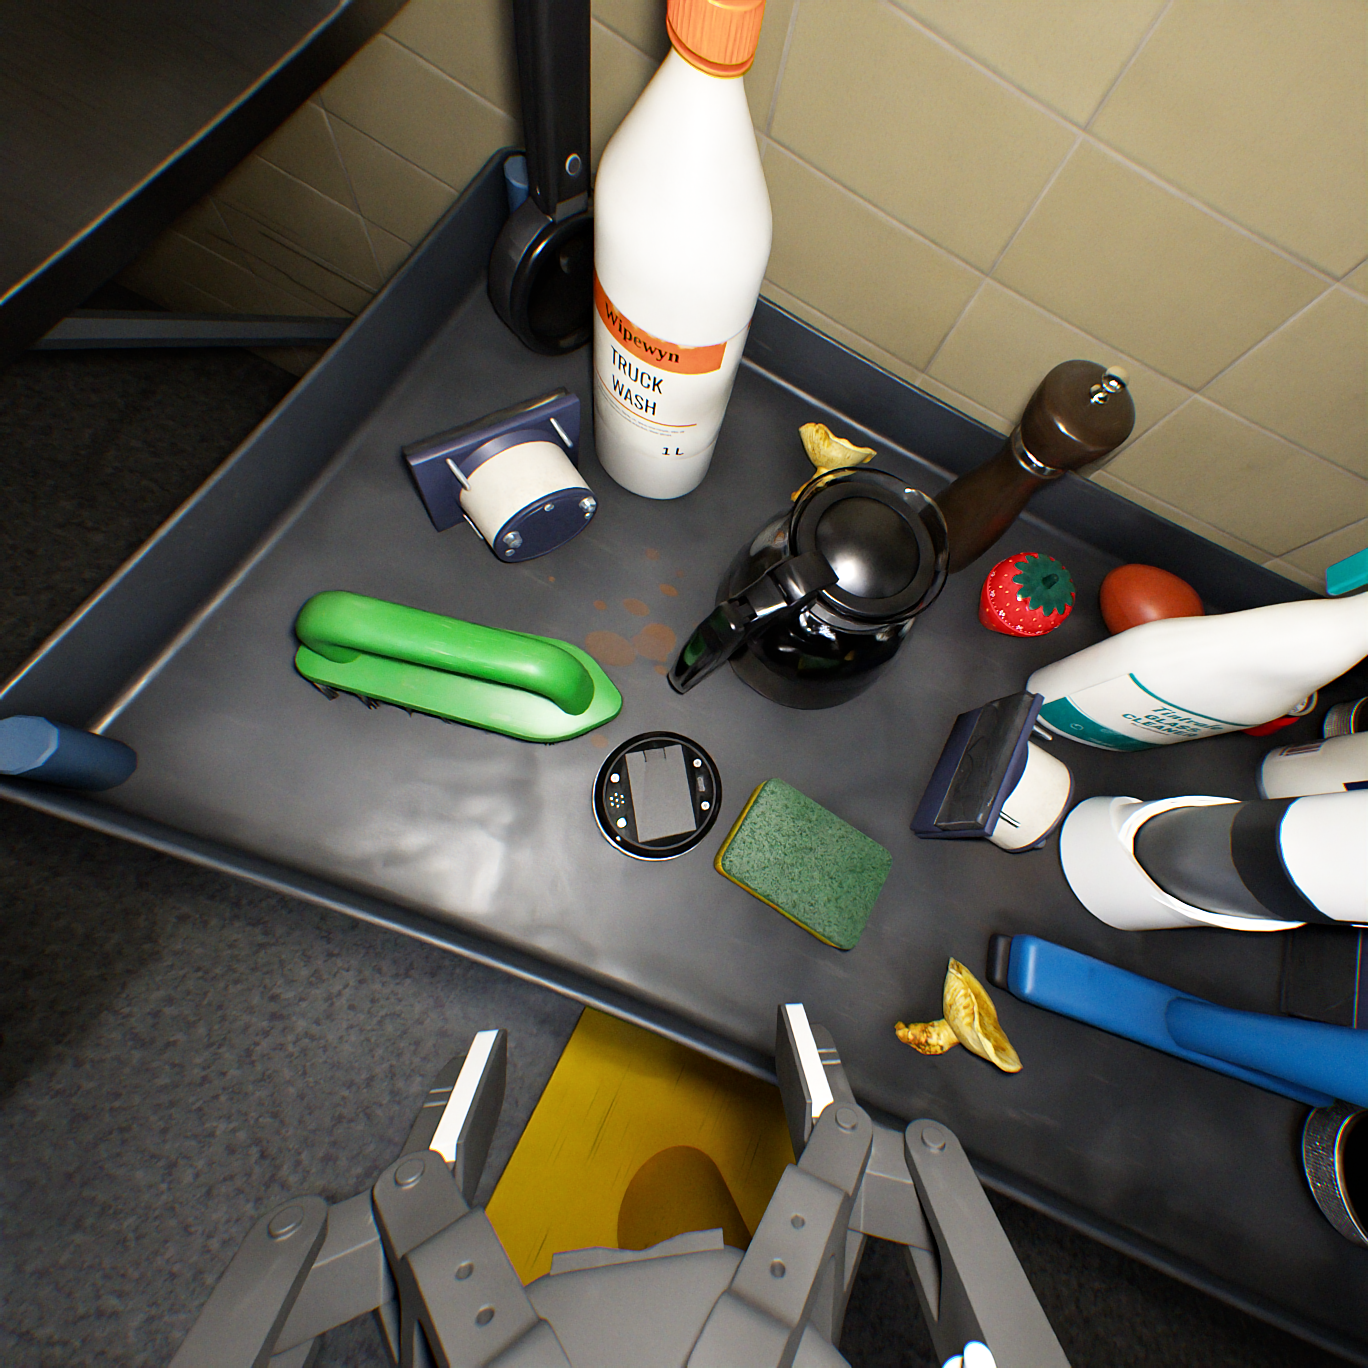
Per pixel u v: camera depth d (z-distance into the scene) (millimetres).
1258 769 538
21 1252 848
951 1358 122
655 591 453
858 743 460
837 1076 176
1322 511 692
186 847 305
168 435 1138
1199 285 557
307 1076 950
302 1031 961
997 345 653
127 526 1085
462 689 367
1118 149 504
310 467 406
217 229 963
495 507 376
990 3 466
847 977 413
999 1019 431
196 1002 944
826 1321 135
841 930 388
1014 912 454
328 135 757
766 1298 116
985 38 481
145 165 461
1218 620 385
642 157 283
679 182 283
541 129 354
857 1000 411
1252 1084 438
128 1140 894
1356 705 549
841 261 640
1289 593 538
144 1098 908
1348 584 313
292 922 991
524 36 325
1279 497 693
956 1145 153
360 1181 935
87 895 949
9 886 934
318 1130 938
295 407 374
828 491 363
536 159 371
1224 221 519
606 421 415
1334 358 571
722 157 280
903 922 432
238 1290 122
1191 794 519
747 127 283
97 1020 917
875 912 429
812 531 353
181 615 370
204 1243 886
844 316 686
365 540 413
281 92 517
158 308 1192
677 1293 122
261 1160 918
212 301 1118
